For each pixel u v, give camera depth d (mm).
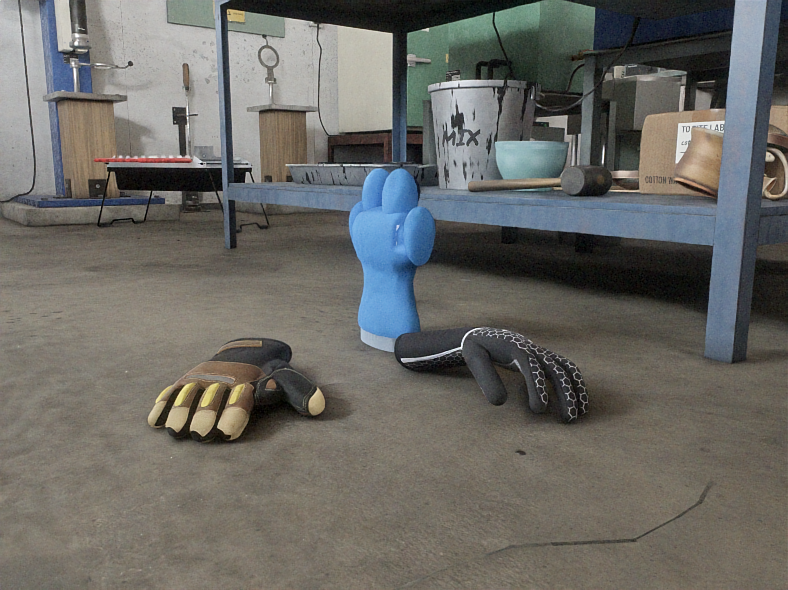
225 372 776
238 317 1231
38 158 3606
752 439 687
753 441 683
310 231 2842
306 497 564
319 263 1912
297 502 556
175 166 2740
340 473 608
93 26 3675
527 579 454
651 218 1021
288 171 3962
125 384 854
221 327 1154
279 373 776
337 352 1001
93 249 2215
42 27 3435
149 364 940
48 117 3607
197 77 4049
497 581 451
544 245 2359
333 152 4672
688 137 1307
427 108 2670
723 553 485
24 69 3511
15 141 3532
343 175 1977
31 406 776
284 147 3925
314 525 520
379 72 4186
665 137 1352
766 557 481
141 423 725
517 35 2429
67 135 3230
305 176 2136
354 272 1753
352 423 726
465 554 482
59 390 831
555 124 5114
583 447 666
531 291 1493
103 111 3261
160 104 3943
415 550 487
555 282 1609
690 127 1301
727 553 485
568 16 2432
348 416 746
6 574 459
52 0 3334
